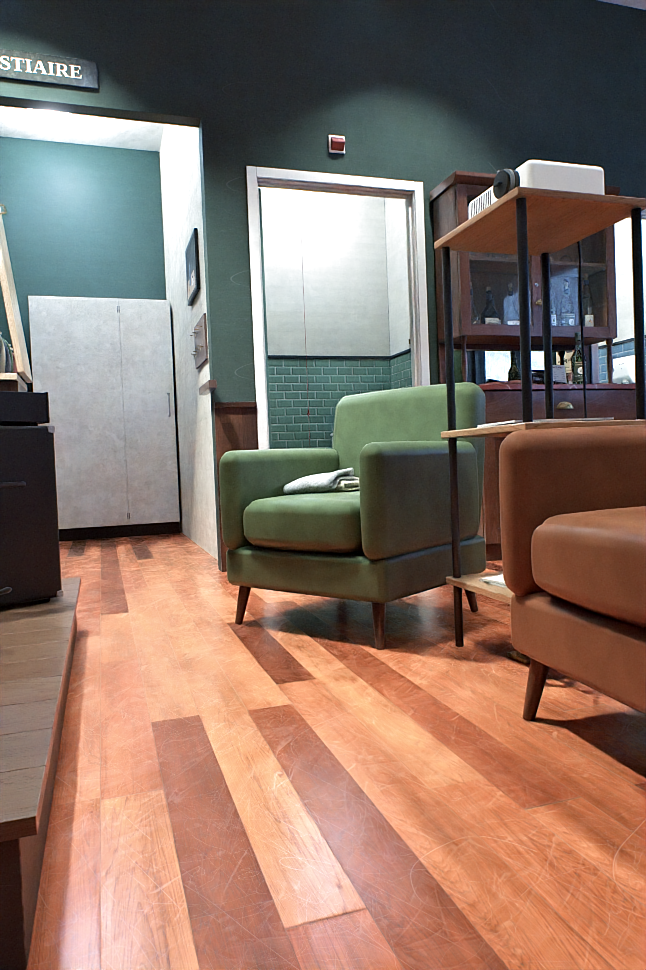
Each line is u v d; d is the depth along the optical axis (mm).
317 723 1455
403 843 990
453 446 1973
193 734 1422
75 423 5393
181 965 766
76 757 1332
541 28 4099
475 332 3666
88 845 1018
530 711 1419
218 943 798
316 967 754
